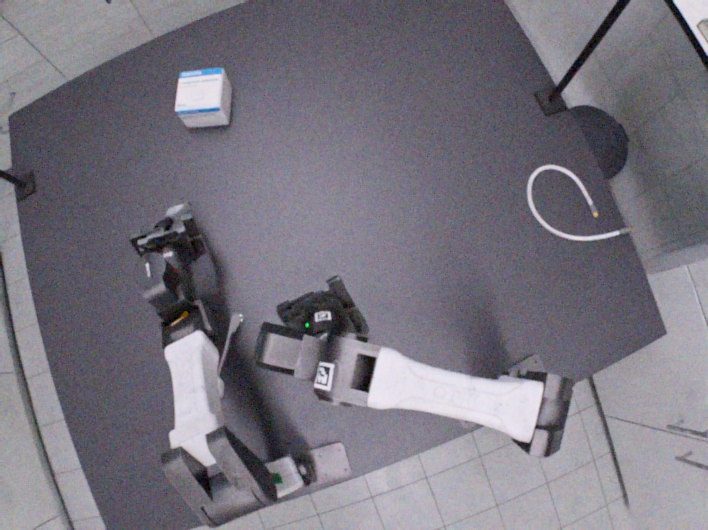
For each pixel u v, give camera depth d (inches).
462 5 42.03
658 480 47.29
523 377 32.51
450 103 40.29
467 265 38.07
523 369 36.34
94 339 37.26
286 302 26.91
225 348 36.90
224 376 36.80
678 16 27.43
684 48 42.25
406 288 37.81
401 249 38.30
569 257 38.12
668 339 39.93
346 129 39.93
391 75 40.74
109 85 41.02
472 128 39.91
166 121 40.26
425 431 36.07
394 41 41.33
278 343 21.56
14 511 47.94
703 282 32.80
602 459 61.88
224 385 36.42
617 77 56.30
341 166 39.41
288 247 38.37
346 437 36.04
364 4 42.04
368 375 20.46
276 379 36.76
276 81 40.73
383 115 40.12
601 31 28.69
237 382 36.73
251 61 41.11
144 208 39.00
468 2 42.10
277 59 41.10
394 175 39.26
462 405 19.18
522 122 40.02
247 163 39.52
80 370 36.84
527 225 38.56
